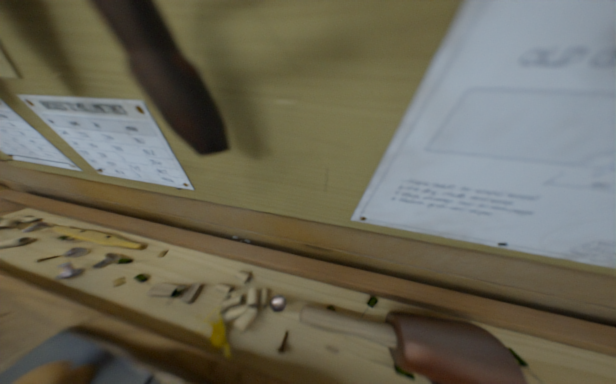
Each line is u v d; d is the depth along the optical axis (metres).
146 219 0.455
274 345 0.230
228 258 0.351
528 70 0.091
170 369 0.174
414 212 0.181
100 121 0.200
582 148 0.108
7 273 0.303
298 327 0.250
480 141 0.119
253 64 0.121
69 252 0.330
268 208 0.245
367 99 0.119
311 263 0.317
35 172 0.413
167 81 0.087
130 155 0.234
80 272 0.310
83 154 0.263
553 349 0.239
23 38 0.151
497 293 0.286
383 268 0.322
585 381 0.211
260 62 0.119
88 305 0.257
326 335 0.243
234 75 0.129
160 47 0.082
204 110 0.102
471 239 0.189
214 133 0.112
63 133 0.236
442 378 0.176
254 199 0.238
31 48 0.156
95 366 0.181
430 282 0.316
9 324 0.214
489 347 0.183
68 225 0.427
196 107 0.098
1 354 0.189
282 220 0.290
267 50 0.113
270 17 0.101
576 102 0.095
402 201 0.175
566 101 0.095
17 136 0.274
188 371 0.183
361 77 0.111
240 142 0.173
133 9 0.073
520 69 0.091
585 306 0.252
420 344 0.190
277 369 0.209
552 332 0.232
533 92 0.096
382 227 0.212
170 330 0.240
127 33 0.076
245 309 0.248
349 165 0.160
